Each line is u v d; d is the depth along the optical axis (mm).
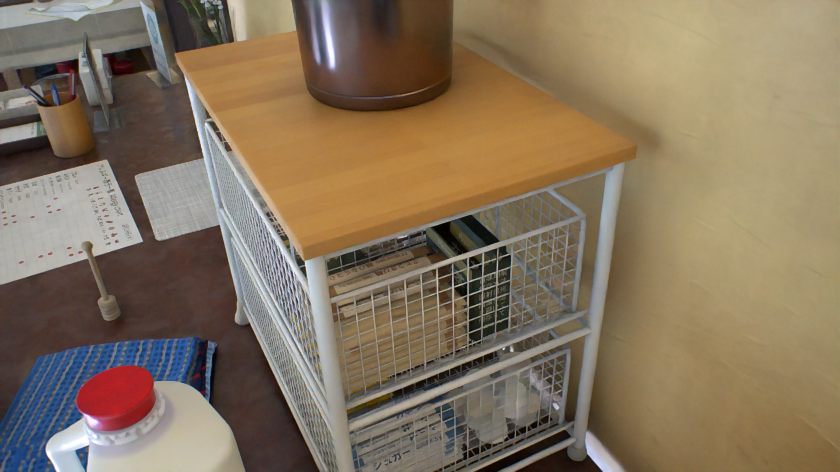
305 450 678
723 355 495
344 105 535
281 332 625
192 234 1001
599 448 690
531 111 524
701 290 496
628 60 496
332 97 536
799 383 440
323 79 532
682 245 501
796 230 410
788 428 459
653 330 559
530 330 558
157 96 1433
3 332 839
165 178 1138
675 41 452
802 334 427
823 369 421
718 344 496
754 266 446
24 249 983
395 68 515
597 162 463
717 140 444
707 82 438
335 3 488
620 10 489
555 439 677
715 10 417
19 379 772
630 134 517
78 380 735
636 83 495
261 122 526
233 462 427
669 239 511
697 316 508
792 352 438
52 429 681
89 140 1228
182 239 991
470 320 521
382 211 415
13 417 713
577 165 456
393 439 588
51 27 2689
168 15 2702
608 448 674
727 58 419
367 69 513
